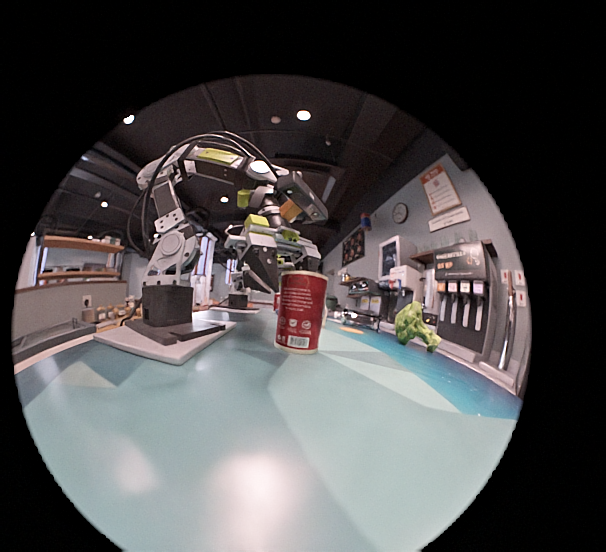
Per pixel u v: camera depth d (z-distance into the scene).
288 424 0.079
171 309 0.202
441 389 0.096
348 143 0.510
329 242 3.859
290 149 0.916
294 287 0.188
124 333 0.164
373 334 0.468
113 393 0.063
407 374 0.147
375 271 1.692
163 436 0.052
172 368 0.122
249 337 0.264
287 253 0.227
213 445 0.057
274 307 0.871
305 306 0.189
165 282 0.186
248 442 0.063
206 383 0.110
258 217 0.175
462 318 0.316
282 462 0.053
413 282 0.732
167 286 0.183
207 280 3.630
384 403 0.094
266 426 0.076
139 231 2.798
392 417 0.076
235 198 2.286
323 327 0.446
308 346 0.204
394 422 0.071
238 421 0.077
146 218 0.109
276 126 0.497
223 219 3.024
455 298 0.330
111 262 1.861
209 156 0.126
